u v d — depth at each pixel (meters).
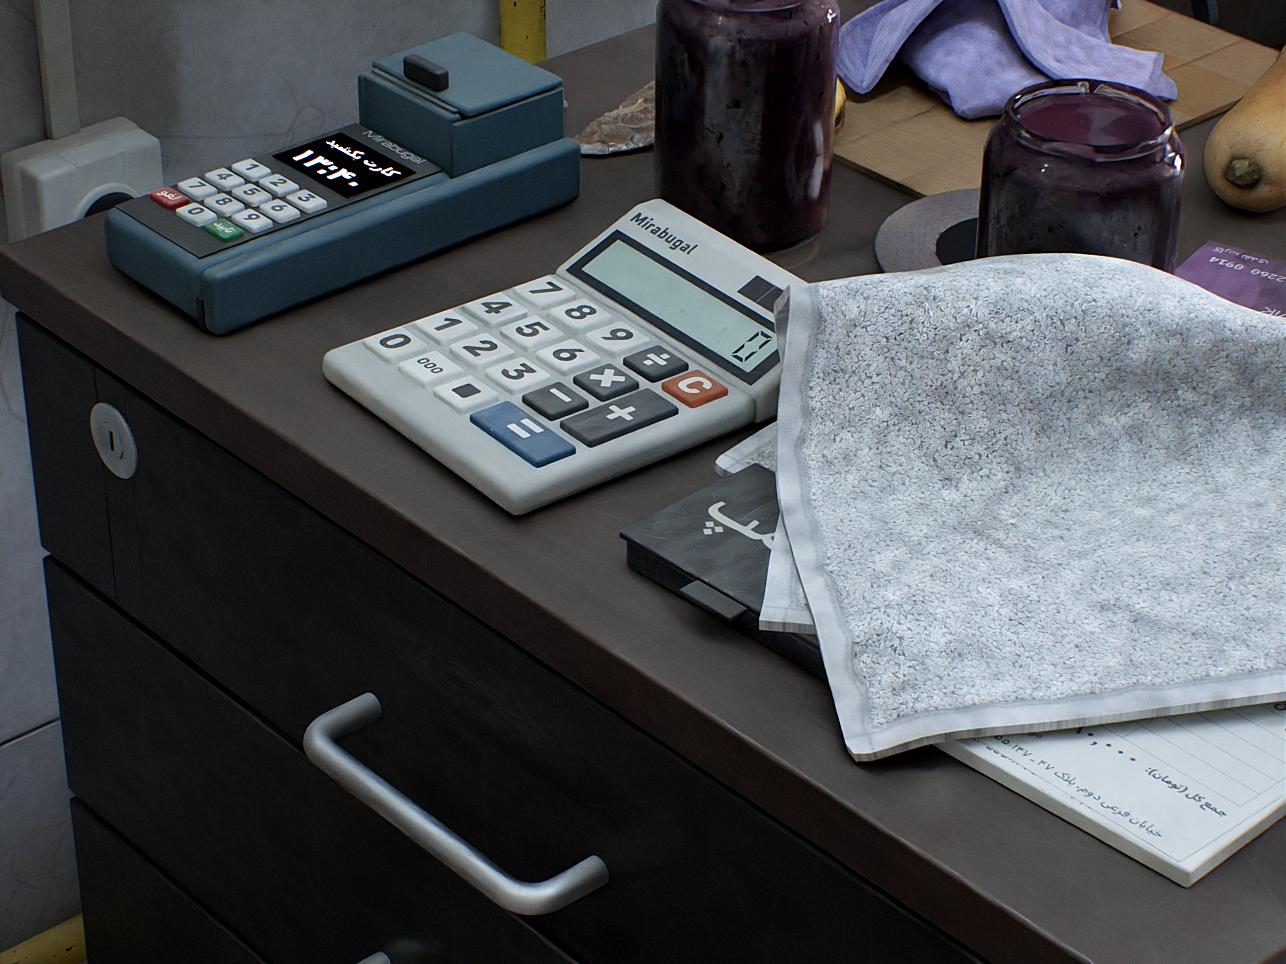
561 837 1.063
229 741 1.236
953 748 0.943
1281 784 0.923
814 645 0.974
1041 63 1.343
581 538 1.052
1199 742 0.941
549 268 1.226
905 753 0.947
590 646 1.002
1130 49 1.371
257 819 1.241
